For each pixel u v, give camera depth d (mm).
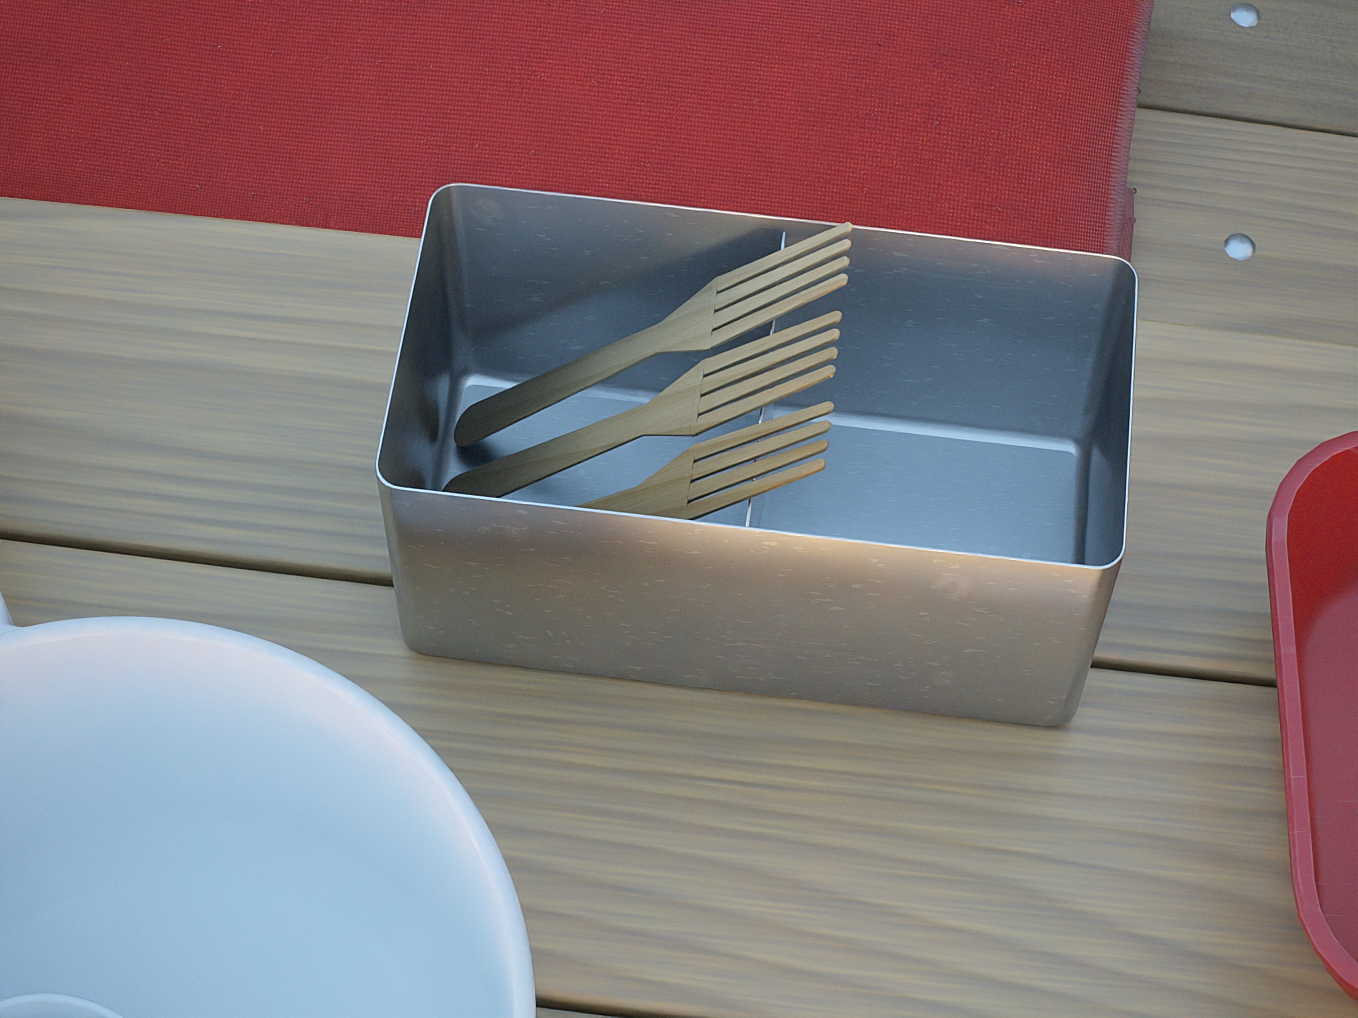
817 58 1242
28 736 714
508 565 788
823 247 812
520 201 811
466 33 1262
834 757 832
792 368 771
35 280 911
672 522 756
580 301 852
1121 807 824
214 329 902
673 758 831
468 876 682
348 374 894
